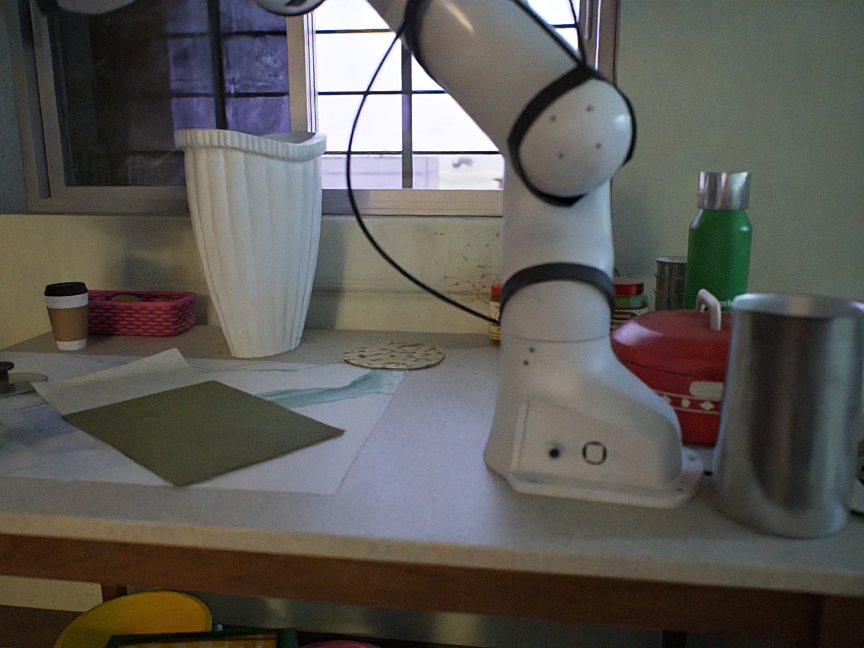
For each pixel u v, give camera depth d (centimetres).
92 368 114.1
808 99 121.9
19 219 145.9
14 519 68.8
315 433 87.4
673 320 89.4
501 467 76.4
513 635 150.7
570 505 70.0
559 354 72.7
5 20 146.3
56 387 103.9
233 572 72.4
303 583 71.6
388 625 154.2
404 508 69.5
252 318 116.7
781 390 62.1
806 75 121.2
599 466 72.6
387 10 69.3
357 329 141.2
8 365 103.2
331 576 71.0
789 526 63.7
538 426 73.4
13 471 77.4
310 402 98.5
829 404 61.4
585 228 74.5
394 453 82.1
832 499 63.3
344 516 68.0
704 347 81.8
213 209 109.7
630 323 91.4
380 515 68.1
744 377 64.2
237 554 71.9
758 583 60.2
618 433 71.3
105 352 123.5
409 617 153.1
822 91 121.4
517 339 74.4
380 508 69.5
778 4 119.5
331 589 71.3
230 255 112.0
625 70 124.8
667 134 126.1
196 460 79.9
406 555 64.0
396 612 153.3
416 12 66.2
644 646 147.2
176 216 141.9
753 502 64.8
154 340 131.3
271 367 114.4
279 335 120.9
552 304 71.8
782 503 63.5
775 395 62.4
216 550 72.1
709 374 80.7
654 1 121.9
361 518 67.6
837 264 126.8
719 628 66.7
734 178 103.7
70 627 134.0
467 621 151.5
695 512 68.6
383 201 143.8
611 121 61.3
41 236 146.0
